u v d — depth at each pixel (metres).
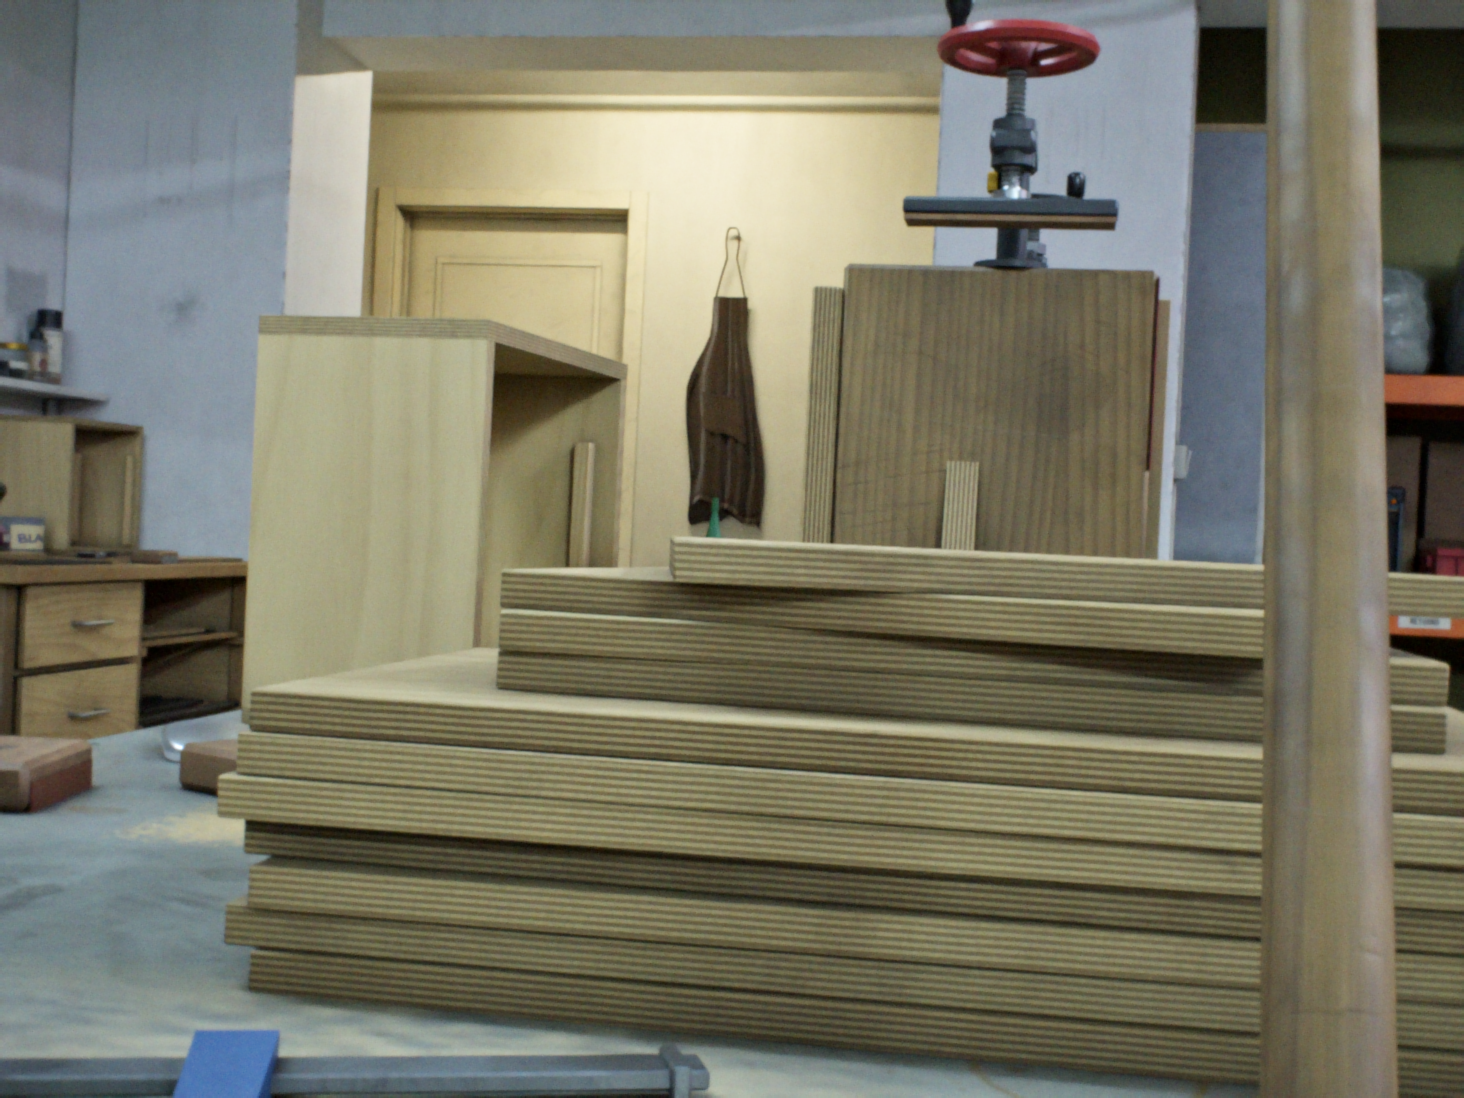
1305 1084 0.318
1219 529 4.637
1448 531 5.442
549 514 1.689
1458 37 5.655
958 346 1.057
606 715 0.623
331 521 1.388
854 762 0.609
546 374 1.660
